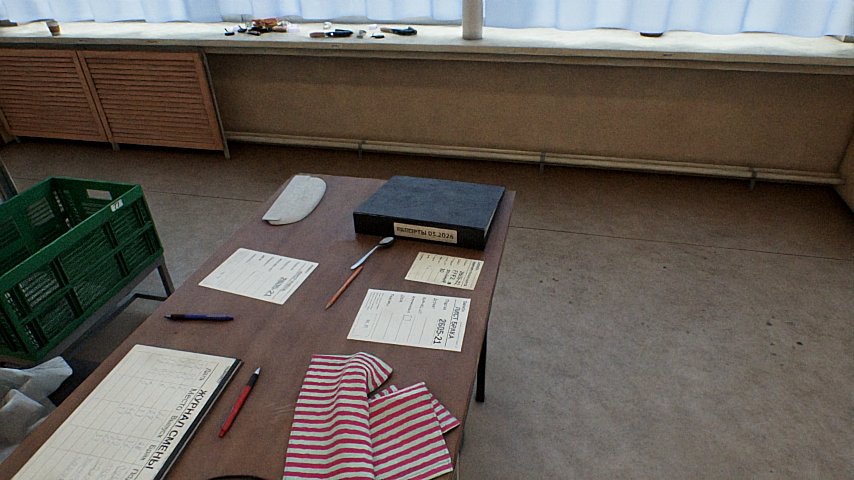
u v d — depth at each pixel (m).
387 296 1.079
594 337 2.029
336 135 3.578
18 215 1.867
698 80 2.858
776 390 1.784
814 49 2.491
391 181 1.457
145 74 3.314
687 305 2.166
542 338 2.034
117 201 1.806
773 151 2.955
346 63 3.292
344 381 0.852
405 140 3.474
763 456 1.578
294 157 3.546
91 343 2.087
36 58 3.459
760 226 2.650
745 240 2.549
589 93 3.034
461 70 3.143
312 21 3.371
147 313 2.232
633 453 1.604
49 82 3.542
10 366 1.992
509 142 3.308
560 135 3.206
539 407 1.761
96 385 0.901
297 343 0.974
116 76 3.381
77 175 3.424
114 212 1.798
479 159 3.418
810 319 2.070
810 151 2.907
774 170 2.951
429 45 2.792
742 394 1.775
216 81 3.580
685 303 2.177
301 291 1.103
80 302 1.712
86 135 3.694
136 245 1.925
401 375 0.900
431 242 1.237
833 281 2.263
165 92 3.360
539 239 2.614
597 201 2.915
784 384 1.804
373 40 2.904
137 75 3.344
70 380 1.291
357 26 3.244
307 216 1.364
